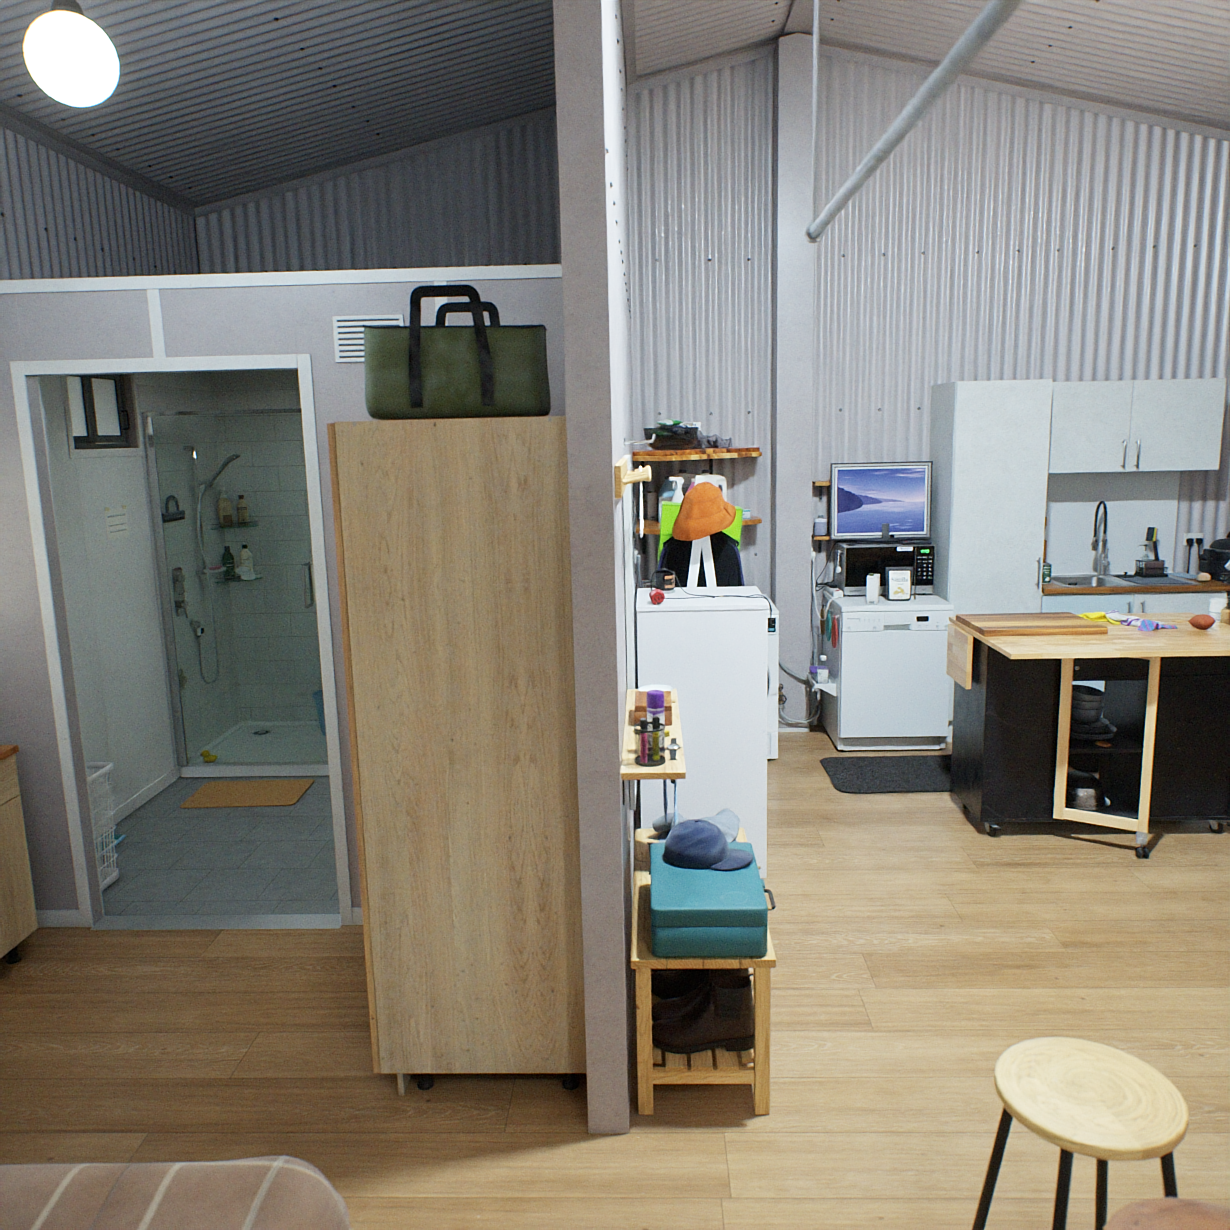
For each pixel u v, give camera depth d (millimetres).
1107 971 3349
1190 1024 3045
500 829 2649
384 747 2618
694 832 2810
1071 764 5351
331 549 3542
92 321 3427
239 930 3770
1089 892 3916
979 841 4420
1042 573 5721
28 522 3558
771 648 5432
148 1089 2853
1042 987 3263
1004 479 5491
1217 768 4367
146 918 3876
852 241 5779
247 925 3802
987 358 5863
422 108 5240
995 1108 2691
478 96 5286
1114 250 5739
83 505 4631
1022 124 5632
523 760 2613
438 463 2483
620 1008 2564
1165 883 3977
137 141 4734
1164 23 4593
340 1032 3106
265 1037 3089
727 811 3385
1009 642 4169
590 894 2511
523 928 2697
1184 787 4387
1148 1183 2413
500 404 2524
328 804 5046
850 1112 2688
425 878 2680
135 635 5078
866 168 1570
